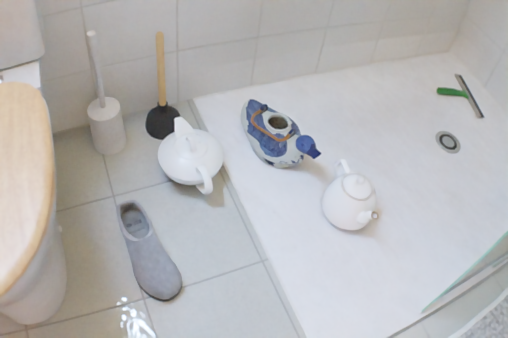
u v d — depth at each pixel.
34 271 0.586
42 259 0.612
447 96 1.528
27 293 0.678
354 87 1.489
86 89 1.165
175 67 1.245
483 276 1.047
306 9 1.269
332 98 1.438
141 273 0.938
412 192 1.215
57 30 0.984
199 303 0.955
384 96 1.478
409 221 1.148
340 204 1.057
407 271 1.047
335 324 0.945
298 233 1.096
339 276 1.026
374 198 1.064
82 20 0.998
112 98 1.150
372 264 1.054
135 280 0.973
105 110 1.112
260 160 1.236
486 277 1.044
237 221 1.106
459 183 1.256
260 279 1.009
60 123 1.213
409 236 1.117
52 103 1.146
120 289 0.953
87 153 1.195
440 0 1.463
